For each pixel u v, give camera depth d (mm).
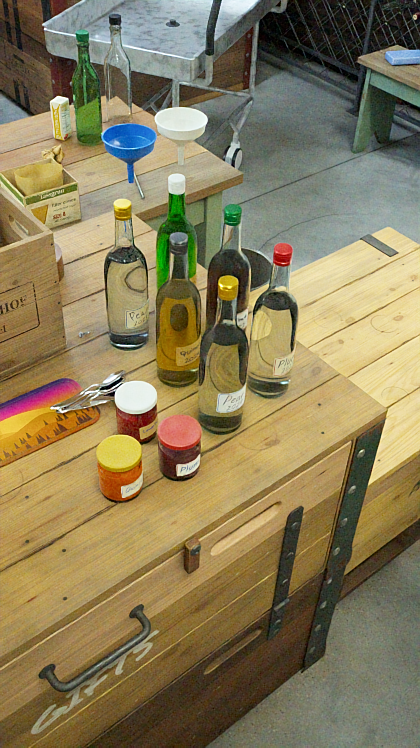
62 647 1075
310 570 1537
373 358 1877
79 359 1400
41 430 1269
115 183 1976
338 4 4285
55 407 1280
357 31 4248
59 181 1779
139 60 2715
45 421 1283
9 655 999
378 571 2102
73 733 1256
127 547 1115
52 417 1290
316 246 3224
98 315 1492
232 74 4211
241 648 1536
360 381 1817
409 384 1815
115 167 2032
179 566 1164
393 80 3479
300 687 1861
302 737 1776
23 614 1033
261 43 4827
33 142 2115
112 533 1132
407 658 1924
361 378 1824
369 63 3514
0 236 1425
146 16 3139
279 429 1293
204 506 1173
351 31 4237
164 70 2702
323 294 2055
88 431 1274
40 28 3503
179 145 1960
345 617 1999
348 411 1329
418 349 1907
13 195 1774
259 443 1269
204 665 1458
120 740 1400
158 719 1462
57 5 3354
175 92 2809
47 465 1219
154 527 1142
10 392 1333
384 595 2049
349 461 1356
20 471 1209
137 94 3889
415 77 3405
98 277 1580
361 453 1352
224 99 4221
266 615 1520
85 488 1189
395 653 1932
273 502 1250
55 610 1039
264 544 1323
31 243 1239
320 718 1809
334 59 4458
